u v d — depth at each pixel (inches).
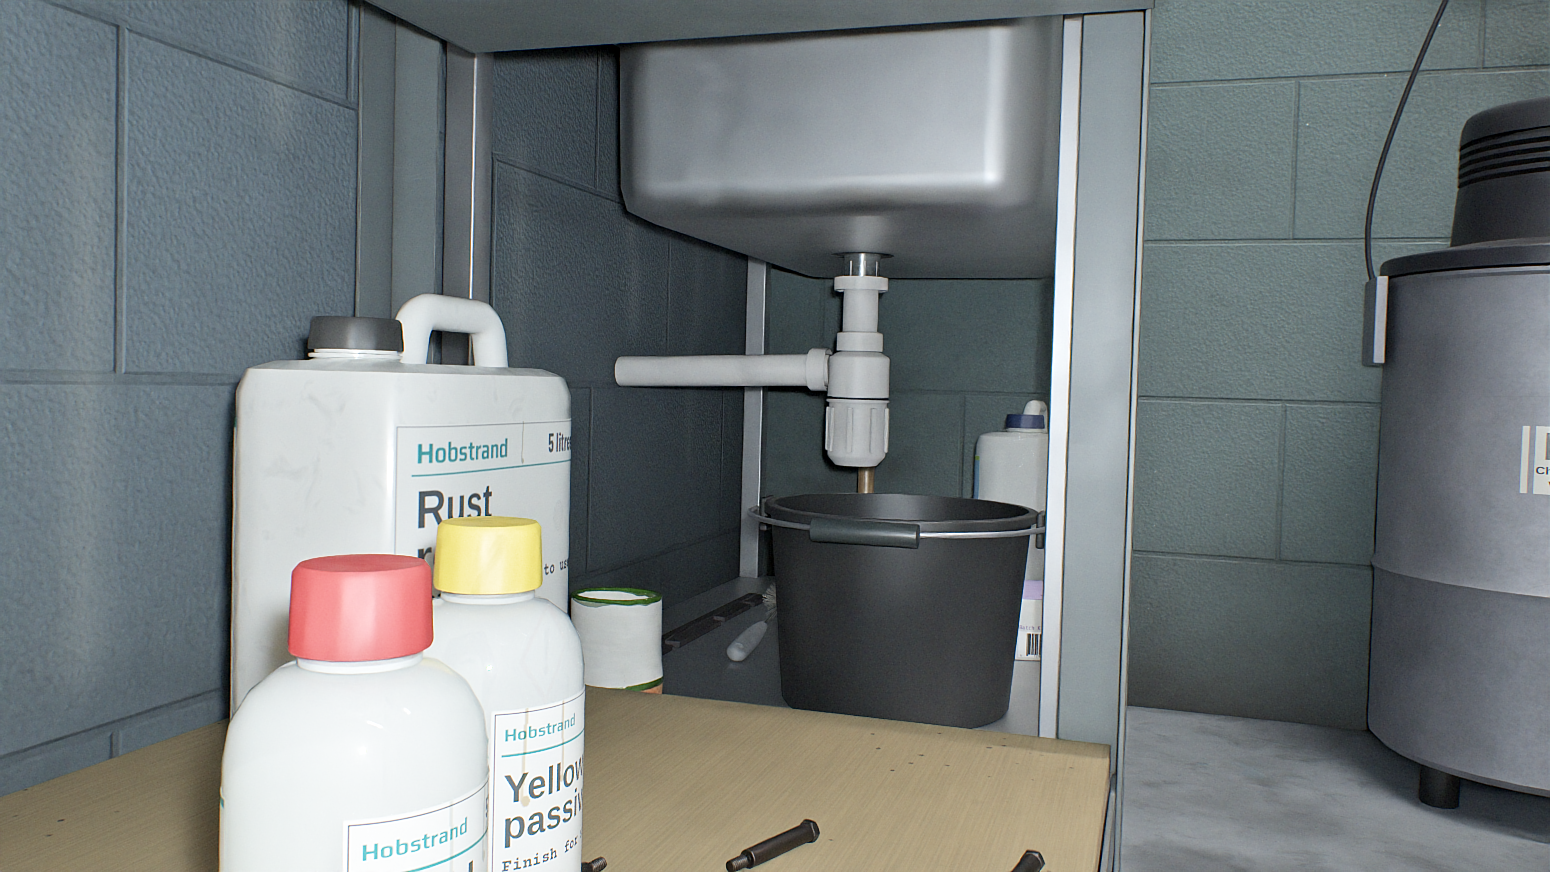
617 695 35.75
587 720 33.06
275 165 35.43
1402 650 54.18
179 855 23.18
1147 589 69.10
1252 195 66.90
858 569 40.53
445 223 41.64
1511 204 52.24
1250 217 66.96
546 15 31.43
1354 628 65.83
